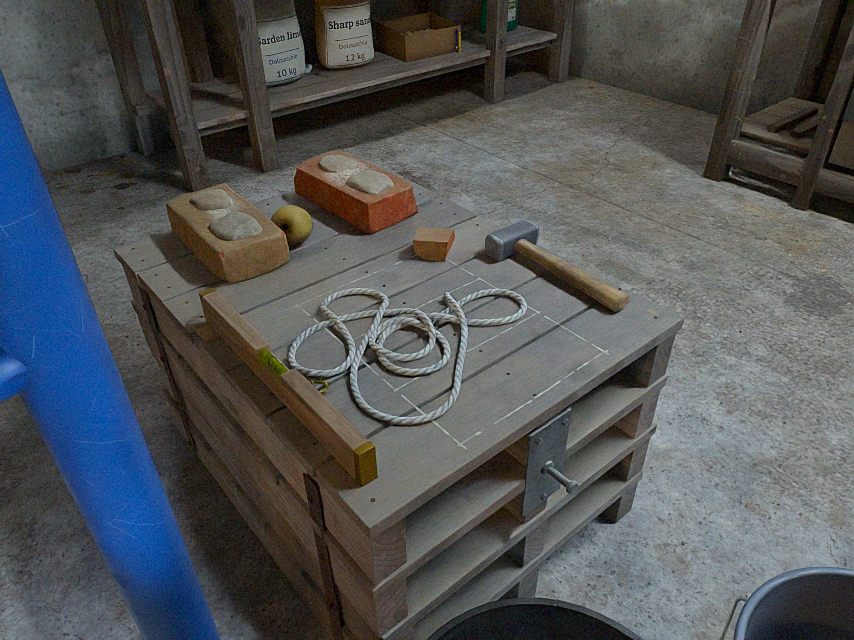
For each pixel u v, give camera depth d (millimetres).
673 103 3109
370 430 808
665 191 2354
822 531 1208
